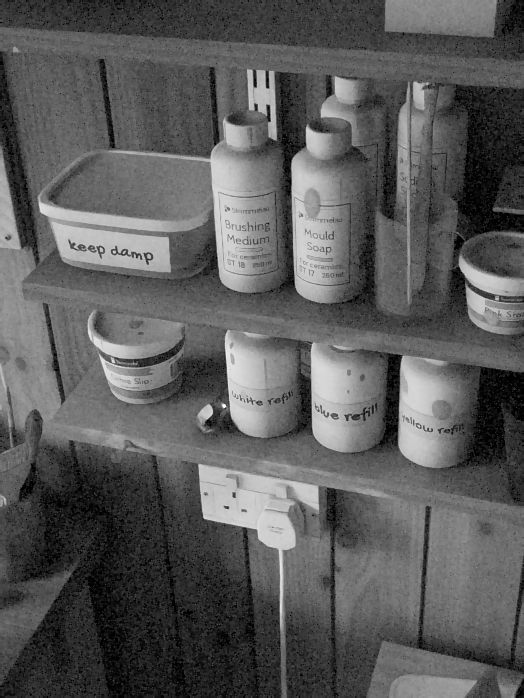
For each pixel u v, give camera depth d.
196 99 1.006
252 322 0.842
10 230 1.151
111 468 1.332
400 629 1.329
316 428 0.931
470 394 0.868
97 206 0.878
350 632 1.362
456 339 0.797
